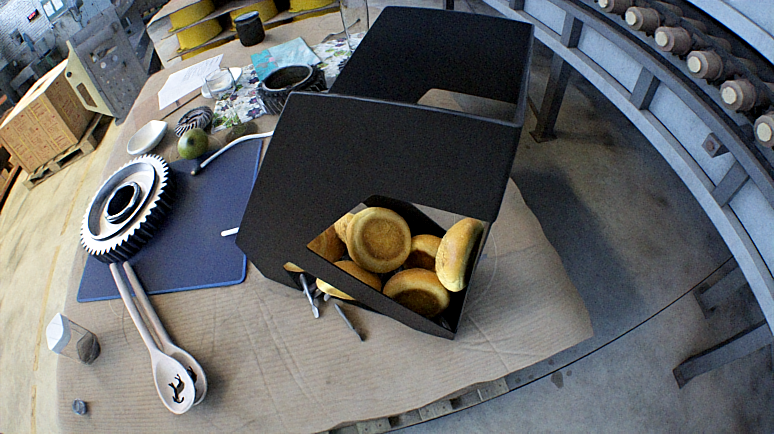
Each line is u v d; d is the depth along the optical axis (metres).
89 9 3.397
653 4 0.508
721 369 0.851
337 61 0.754
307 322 0.396
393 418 0.865
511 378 1.009
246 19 0.813
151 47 1.680
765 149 0.469
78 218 1.603
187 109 0.718
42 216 1.676
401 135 0.136
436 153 0.137
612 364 0.980
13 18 2.595
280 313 0.404
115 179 0.536
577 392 0.946
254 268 0.444
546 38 1.301
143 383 0.343
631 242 1.259
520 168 1.541
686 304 1.054
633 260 1.209
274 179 0.207
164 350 0.358
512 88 0.209
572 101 1.856
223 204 0.513
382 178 0.166
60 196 1.777
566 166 1.535
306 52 0.794
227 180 0.545
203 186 0.543
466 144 0.127
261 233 0.298
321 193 0.200
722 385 0.810
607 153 1.579
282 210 0.241
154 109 0.745
